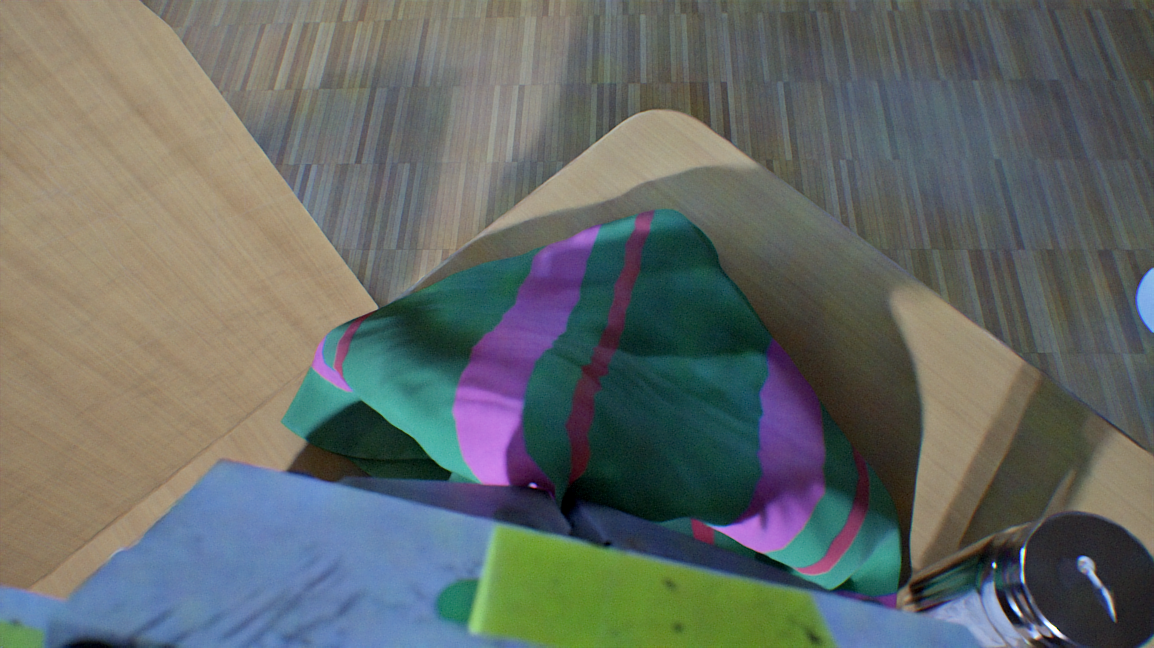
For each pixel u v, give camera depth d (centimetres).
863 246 24.1
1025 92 120.7
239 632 5.9
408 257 113.1
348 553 7.4
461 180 119.0
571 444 14.2
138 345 26.6
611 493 14.8
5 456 26.6
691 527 17.1
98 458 29.1
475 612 6.0
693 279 21.1
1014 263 106.8
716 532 17.1
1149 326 100.9
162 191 23.0
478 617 5.3
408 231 115.2
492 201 116.8
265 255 26.4
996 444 21.0
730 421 18.2
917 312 22.9
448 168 120.2
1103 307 102.9
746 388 19.3
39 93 19.5
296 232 26.2
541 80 127.6
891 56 125.7
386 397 17.3
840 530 16.9
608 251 21.7
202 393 29.6
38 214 21.7
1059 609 13.1
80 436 27.9
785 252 24.1
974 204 111.6
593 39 131.2
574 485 14.9
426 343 18.2
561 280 21.3
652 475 15.0
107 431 28.5
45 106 19.7
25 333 24.0
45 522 29.6
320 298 28.9
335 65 132.0
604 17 133.5
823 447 18.1
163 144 21.9
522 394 15.3
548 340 18.5
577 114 123.7
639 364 19.5
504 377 16.0
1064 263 106.3
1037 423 21.2
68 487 29.1
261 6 140.2
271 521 7.6
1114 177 112.4
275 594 6.4
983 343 22.3
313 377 22.1
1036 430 21.1
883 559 19.2
